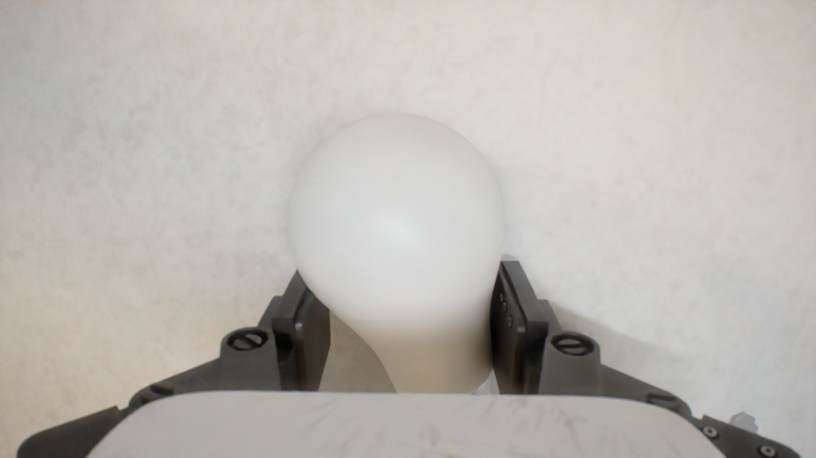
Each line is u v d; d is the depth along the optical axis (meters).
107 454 0.068
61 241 0.194
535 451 0.069
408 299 0.118
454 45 0.161
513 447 0.070
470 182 0.119
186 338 0.191
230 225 0.181
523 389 0.120
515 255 0.168
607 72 0.156
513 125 0.162
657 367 0.166
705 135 0.154
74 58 0.181
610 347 0.168
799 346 0.158
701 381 0.165
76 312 0.197
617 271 0.164
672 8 0.150
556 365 0.104
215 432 0.073
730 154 0.153
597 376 0.100
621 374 0.110
